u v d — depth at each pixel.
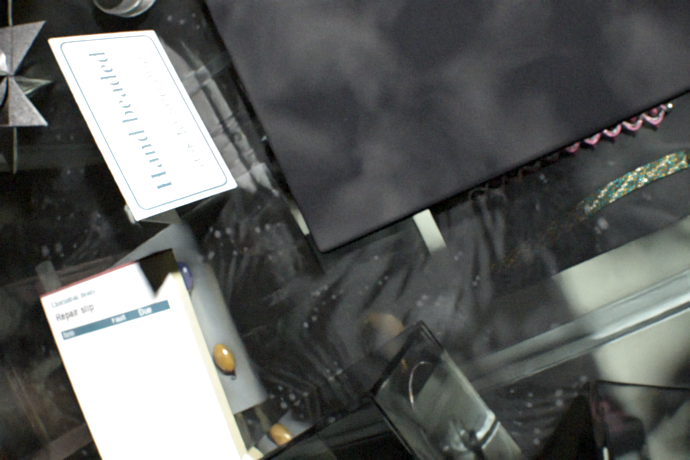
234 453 0.275
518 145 0.206
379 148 0.226
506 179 0.420
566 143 0.201
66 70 0.223
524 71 0.201
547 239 0.422
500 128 0.208
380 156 0.226
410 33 0.214
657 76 0.185
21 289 1.112
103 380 0.300
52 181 1.566
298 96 0.234
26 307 1.104
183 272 0.532
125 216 1.485
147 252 0.558
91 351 0.300
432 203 0.222
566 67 0.196
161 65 0.258
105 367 0.298
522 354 0.667
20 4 1.522
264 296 0.517
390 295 0.713
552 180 0.414
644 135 0.385
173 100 0.255
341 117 0.229
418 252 0.692
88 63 0.231
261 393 0.536
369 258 0.715
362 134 0.227
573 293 0.639
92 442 1.680
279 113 0.238
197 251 0.536
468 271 0.447
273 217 0.502
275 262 0.508
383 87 0.221
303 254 0.497
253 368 0.534
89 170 1.508
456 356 0.701
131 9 0.265
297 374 0.518
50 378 1.078
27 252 1.650
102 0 0.261
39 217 1.608
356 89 0.225
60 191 1.560
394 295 0.711
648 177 0.389
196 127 0.258
